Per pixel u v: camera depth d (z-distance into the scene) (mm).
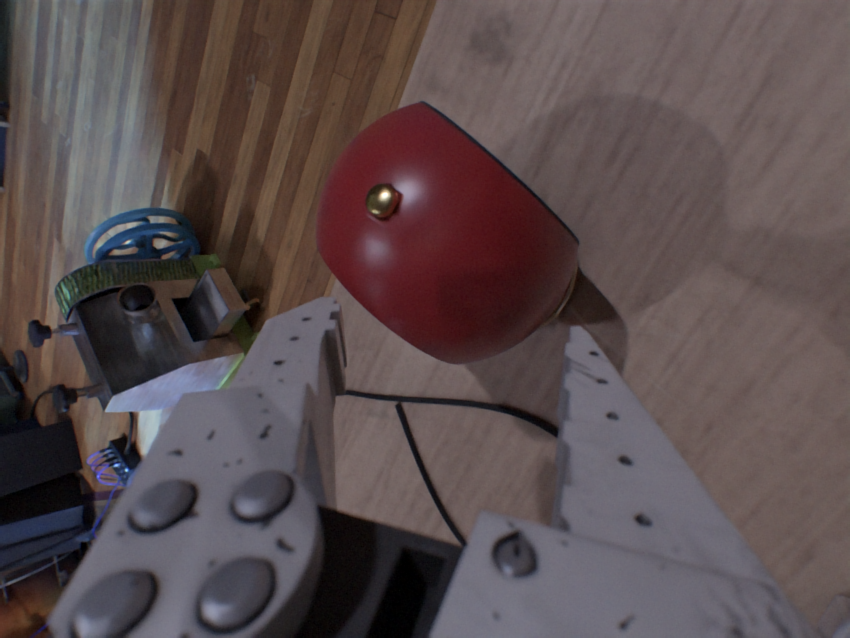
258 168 1597
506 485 251
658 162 196
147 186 2022
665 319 200
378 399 293
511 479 249
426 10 1175
